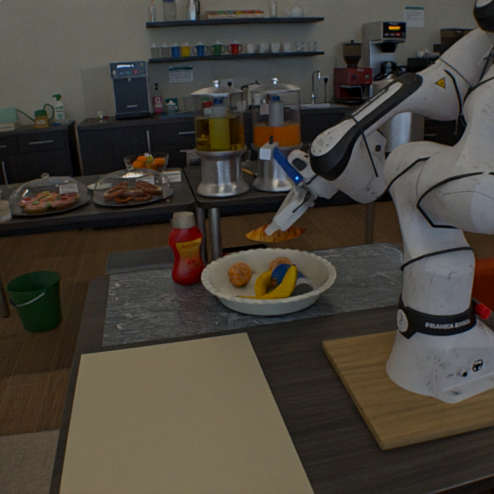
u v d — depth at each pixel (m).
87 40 4.115
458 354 0.756
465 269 0.719
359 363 0.876
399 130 2.164
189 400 0.819
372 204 2.954
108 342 1.007
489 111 0.660
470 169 0.623
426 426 0.710
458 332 0.749
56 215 1.934
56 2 3.949
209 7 4.228
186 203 2.004
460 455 0.668
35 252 3.742
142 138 3.935
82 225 1.998
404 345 0.795
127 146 3.932
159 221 4.275
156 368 0.911
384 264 1.329
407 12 4.583
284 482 0.643
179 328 1.053
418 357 0.776
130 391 0.846
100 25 4.094
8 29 3.939
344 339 0.955
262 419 0.767
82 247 3.800
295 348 0.962
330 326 1.035
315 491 0.628
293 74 4.588
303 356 0.934
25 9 3.913
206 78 4.442
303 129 4.182
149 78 4.339
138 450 0.709
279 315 1.089
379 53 4.484
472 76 0.834
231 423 0.761
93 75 4.229
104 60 4.204
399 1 4.535
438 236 0.747
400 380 0.804
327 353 0.924
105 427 0.758
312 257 1.257
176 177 2.389
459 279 0.719
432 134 4.395
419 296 0.748
